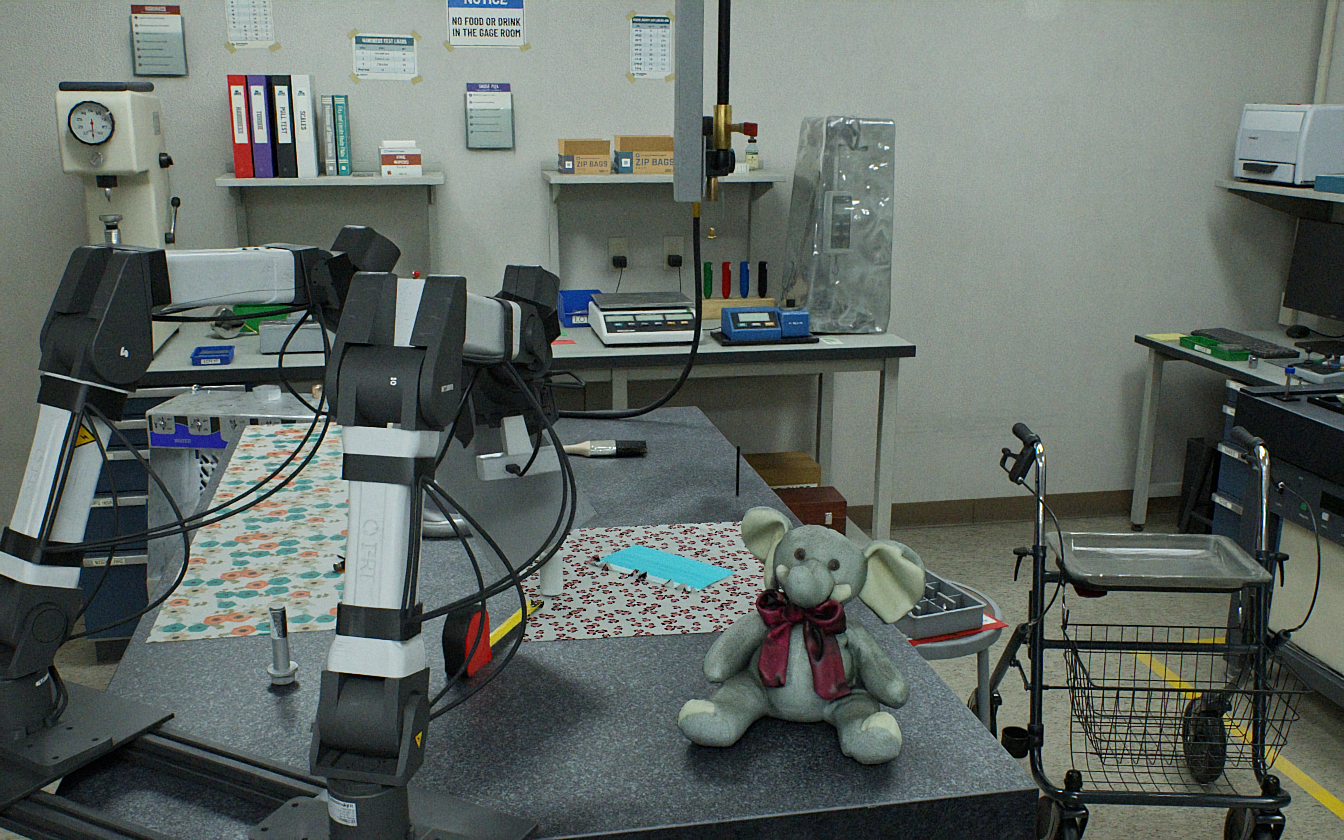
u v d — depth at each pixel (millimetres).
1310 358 4264
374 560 1006
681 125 2149
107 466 1199
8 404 4099
